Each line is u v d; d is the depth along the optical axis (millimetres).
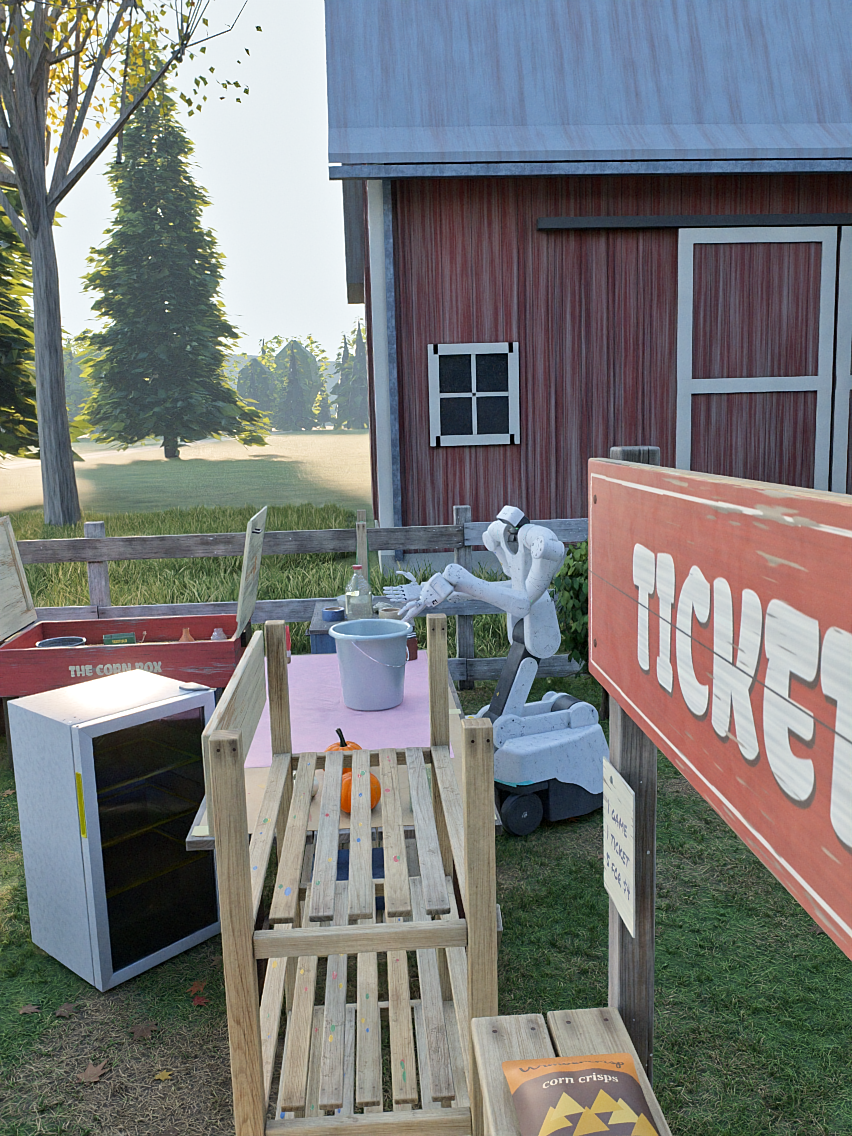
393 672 3171
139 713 2878
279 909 1352
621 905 846
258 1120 1334
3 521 5183
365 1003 1617
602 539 811
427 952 1768
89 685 3185
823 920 430
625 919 834
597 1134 674
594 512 836
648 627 686
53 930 3030
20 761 3019
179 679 4756
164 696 3030
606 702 5339
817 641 426
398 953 1767
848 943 407
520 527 3917
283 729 1991
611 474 773
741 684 516
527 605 3815
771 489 470
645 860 867
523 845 3795
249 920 1288
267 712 3208
